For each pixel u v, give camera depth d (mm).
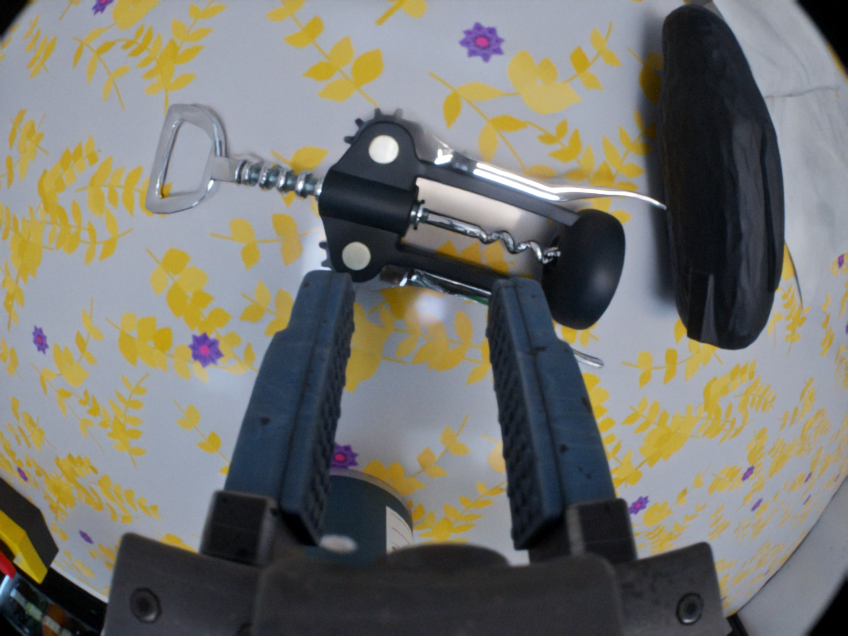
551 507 51
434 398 170
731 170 94
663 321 164
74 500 192
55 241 134
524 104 130
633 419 182
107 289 145
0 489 179
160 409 167
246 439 57
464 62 124
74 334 151
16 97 100
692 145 104
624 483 198
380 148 116
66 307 146
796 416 201
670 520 218
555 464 56
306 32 116
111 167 126
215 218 139
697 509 219
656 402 179
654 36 117
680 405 182
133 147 125
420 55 123
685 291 131
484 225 146
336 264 133
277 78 122
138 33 106
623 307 160
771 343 174
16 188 120
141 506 191
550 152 137
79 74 107
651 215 146
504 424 76
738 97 82
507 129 134
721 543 248
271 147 132
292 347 71
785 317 169
